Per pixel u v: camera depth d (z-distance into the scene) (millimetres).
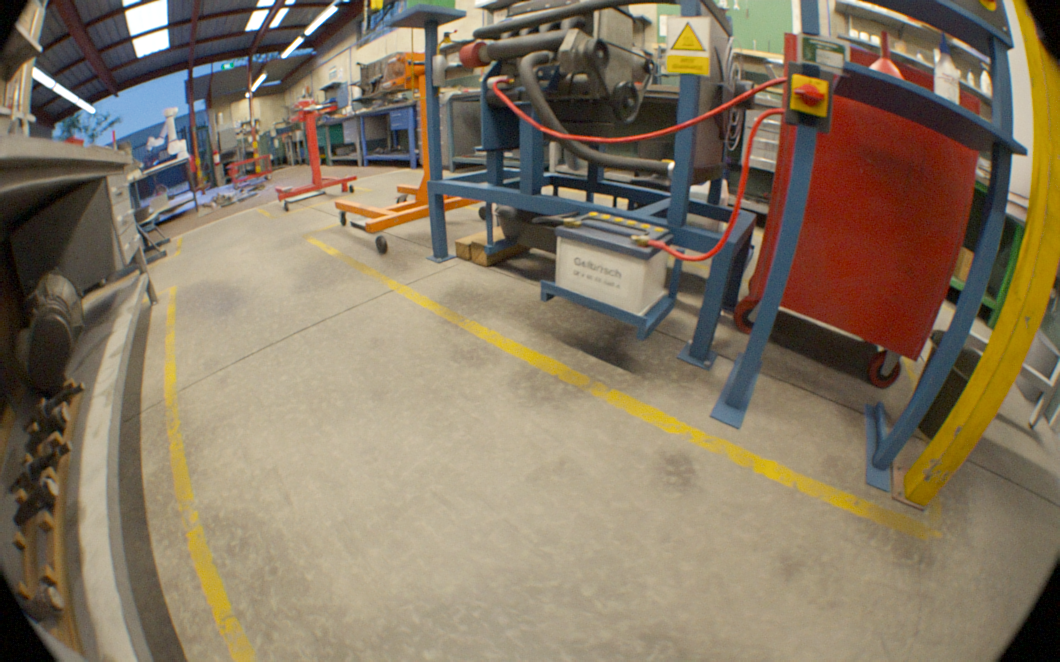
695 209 1158
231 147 6627
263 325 1095
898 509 421
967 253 1112
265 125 8614
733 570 437
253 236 2131
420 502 584
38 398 331
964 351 539
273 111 8618
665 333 1071
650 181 1327
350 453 668
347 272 1482
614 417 776
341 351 980
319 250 1757
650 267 781
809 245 780
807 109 438
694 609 391
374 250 1714
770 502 539
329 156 5995
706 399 810
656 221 880
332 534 501
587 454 688
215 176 6780
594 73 911
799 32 381
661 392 841
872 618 253
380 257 1626
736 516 528
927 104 272
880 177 572
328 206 2741
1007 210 347
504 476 644
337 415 760
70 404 350
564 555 501
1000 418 460
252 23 4070
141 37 2096
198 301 1265
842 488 521
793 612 336
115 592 138
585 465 665
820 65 387
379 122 5290
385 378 885
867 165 587
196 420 675
